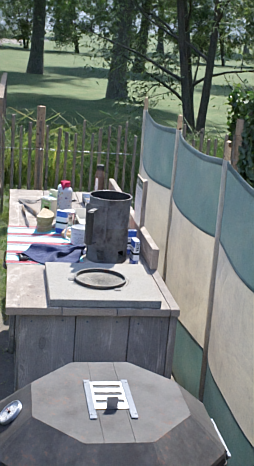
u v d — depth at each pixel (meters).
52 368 2.436
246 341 2.412
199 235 3.096
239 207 2.583
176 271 3.410
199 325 3.127
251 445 2.369
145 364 2.492
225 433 2.660
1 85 8.708
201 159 3.117
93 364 1.830
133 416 1.587
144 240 2.964
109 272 2.643
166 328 2.463
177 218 3.449
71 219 3.259
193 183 3.218
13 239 3.059
